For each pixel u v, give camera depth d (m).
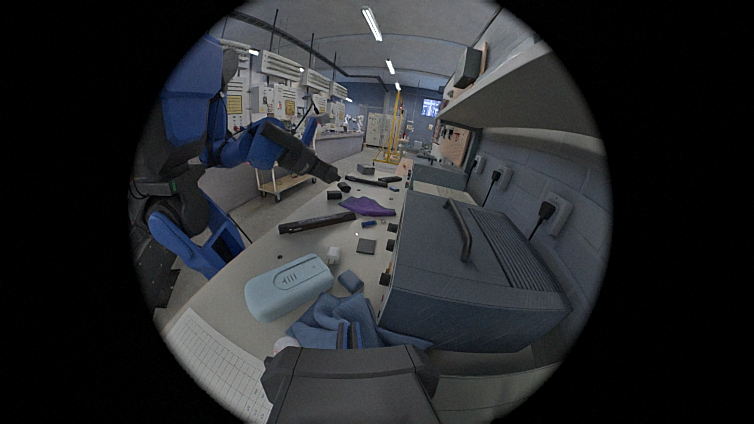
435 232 0.242
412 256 0.190
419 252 0.198
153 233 0.183
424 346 0.190
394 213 0.564
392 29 2.674
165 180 0.179
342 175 3.661
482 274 0.170
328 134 3.939
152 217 0.172
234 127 2.063
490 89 0.207
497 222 0.303
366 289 0.301
